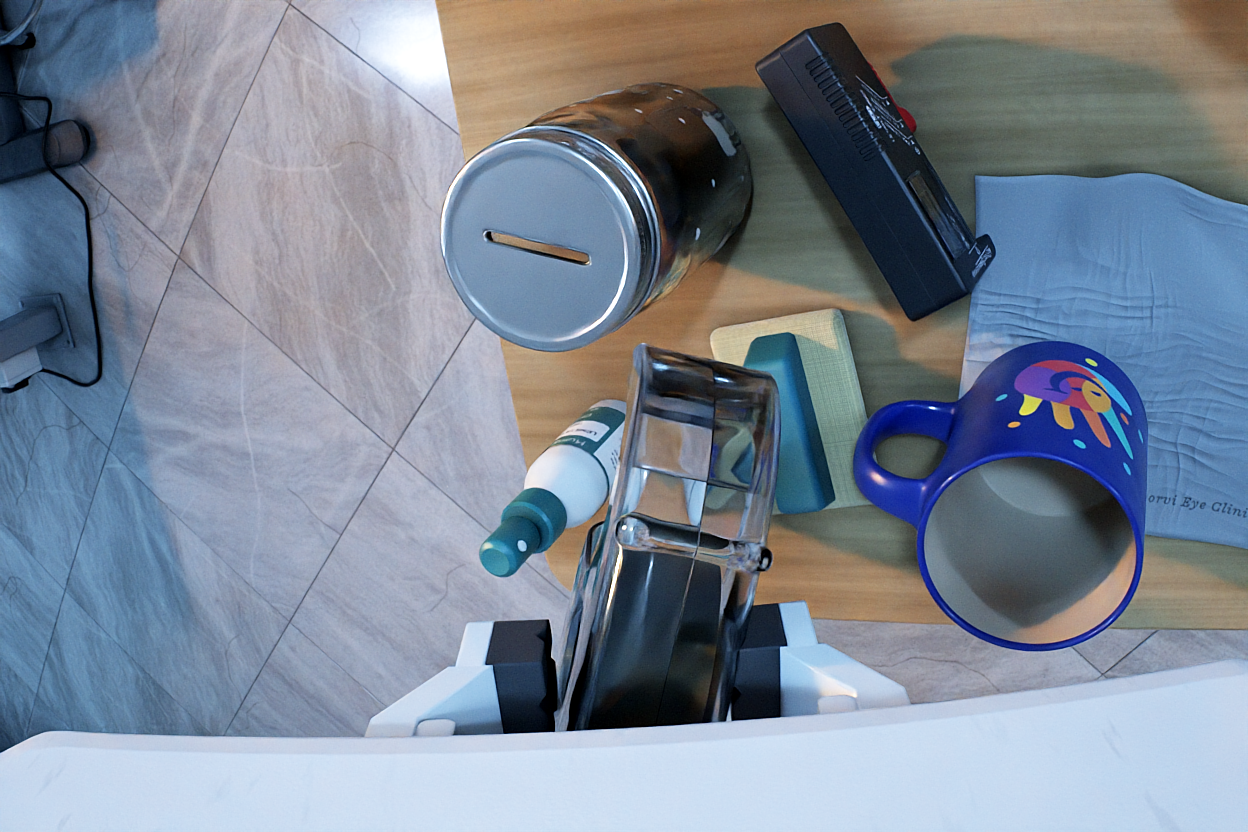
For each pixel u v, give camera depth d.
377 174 1.413
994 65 0.398
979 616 0.389
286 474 1.689
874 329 0.460
